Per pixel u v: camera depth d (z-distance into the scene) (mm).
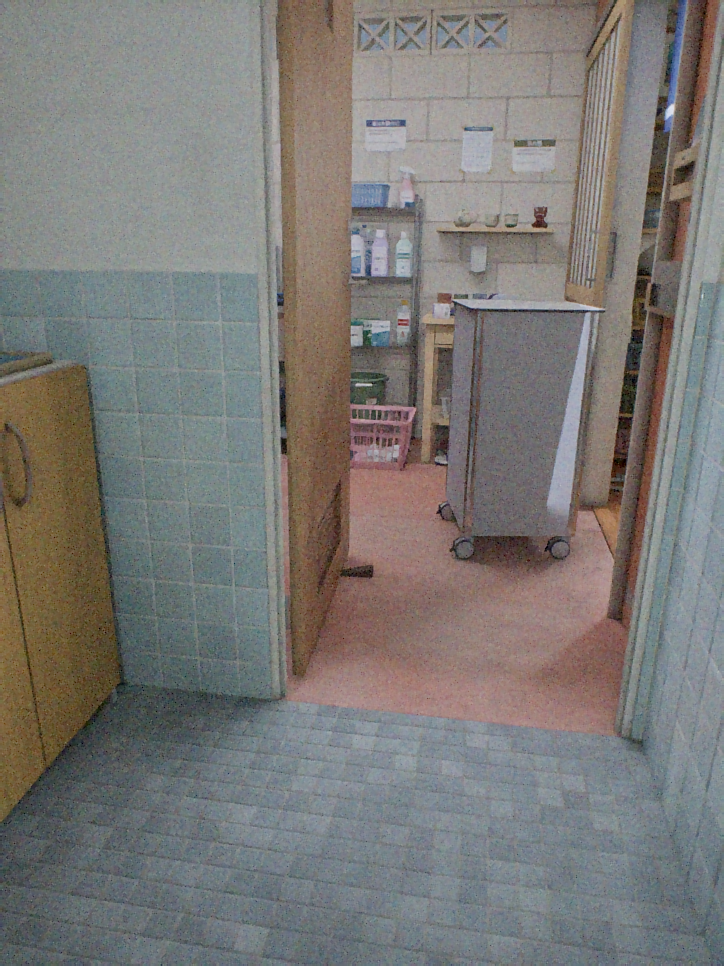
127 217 1398
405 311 3798
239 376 1455
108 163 1371
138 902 1161
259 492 1530
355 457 3709
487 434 2352
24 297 1477
